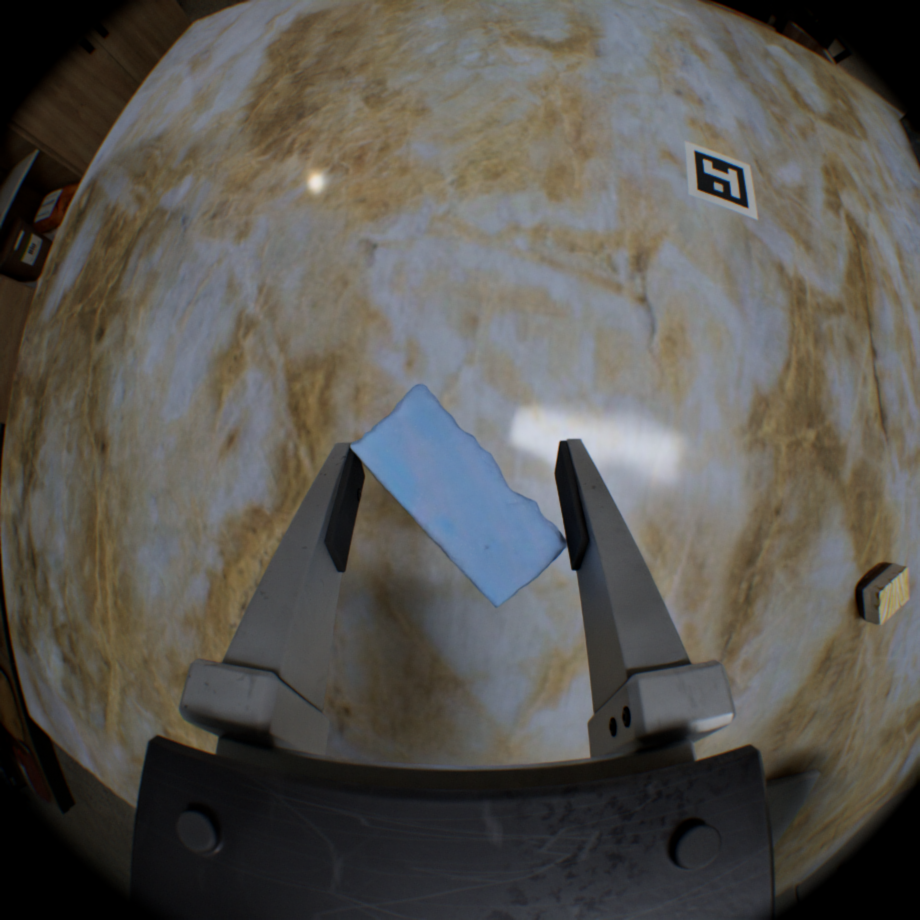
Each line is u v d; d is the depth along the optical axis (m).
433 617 0.297
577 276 0.301
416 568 0.300
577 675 0.285
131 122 0.376
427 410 0.101
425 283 0.311
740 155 0.293
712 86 0.299
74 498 0.337
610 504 0.092
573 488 0.099
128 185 0.359
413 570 0.300
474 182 0.313
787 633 0.268
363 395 0.310
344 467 0.106
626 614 0.070
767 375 0.283
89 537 0.332
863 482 0.268
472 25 0.329
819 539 0.271
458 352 0.306
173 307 0.334
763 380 0.283
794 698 0.262
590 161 0.306
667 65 0.305
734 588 0.277
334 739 0.298
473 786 0.051
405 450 0.100
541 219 0.306
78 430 0.341
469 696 0.291
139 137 0.368
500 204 0.310
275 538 0.311
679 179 0.298
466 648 0.293
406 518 0.302
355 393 0.311
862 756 0.240
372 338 0.312
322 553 0.088
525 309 0.303
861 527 0.265
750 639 0.272
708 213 0.294
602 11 0.317
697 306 0.291
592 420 0.295
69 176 1.140
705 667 0.056
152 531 0.323
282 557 0.082
